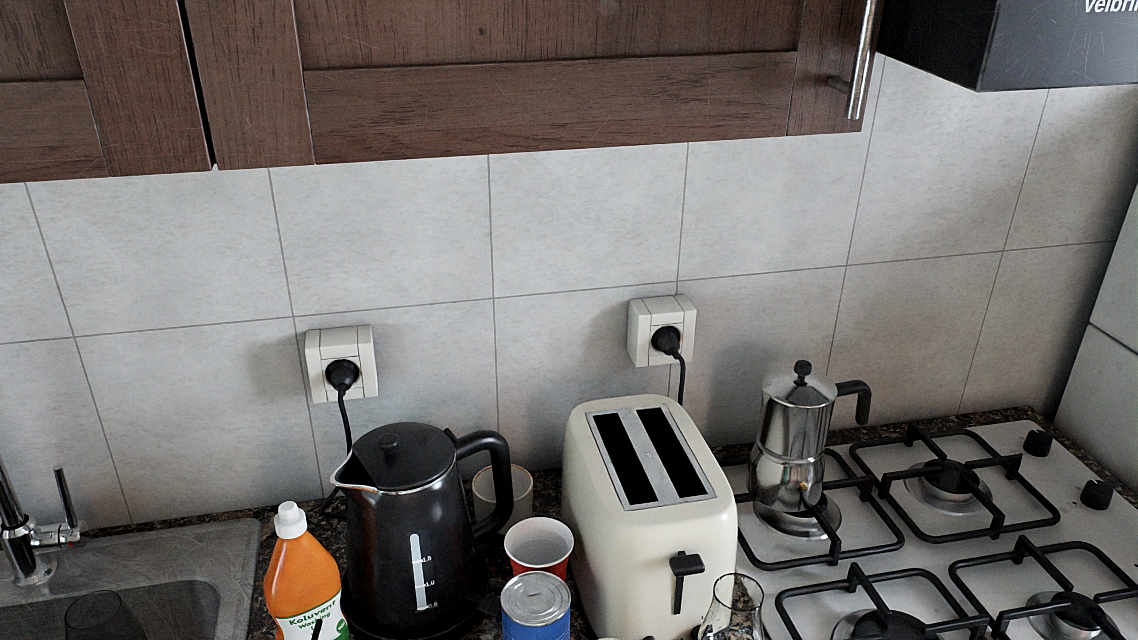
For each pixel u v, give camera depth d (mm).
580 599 1032
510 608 903
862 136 1116
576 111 675
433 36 632
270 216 1000
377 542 929
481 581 1052
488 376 1170
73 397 1055
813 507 1128
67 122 600
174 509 1165
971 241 1236
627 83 672
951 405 1387
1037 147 1182
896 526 1135
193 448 1126
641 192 1086
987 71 589
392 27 623
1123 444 1275
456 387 1168
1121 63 608
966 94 1119
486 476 1166
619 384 1224
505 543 980
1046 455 1291
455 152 670
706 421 1292
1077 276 1311
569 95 667
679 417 1058
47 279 980
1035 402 1425
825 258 1196
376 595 960
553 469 1267
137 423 1091
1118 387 1273
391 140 654
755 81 694
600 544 922
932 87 1103
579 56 662
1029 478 1249
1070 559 1108
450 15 628
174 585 1074
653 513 906
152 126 613
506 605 906
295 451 1162
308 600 894
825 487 1170
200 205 976
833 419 1346
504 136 672
